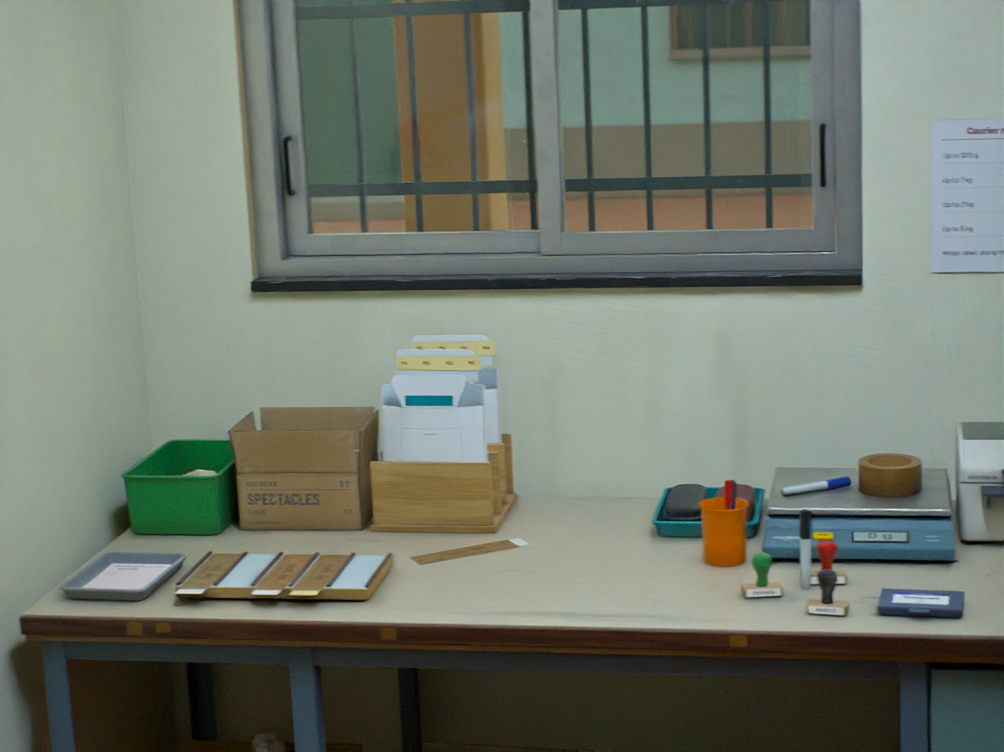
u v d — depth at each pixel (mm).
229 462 3725
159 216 3698
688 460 3610
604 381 3608
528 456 3665
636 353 3585
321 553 3374
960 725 2911
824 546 3080
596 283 3553
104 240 3572
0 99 3157
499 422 3573
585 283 3557
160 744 3837
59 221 3379
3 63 3168
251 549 3415
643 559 3263
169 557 3334
